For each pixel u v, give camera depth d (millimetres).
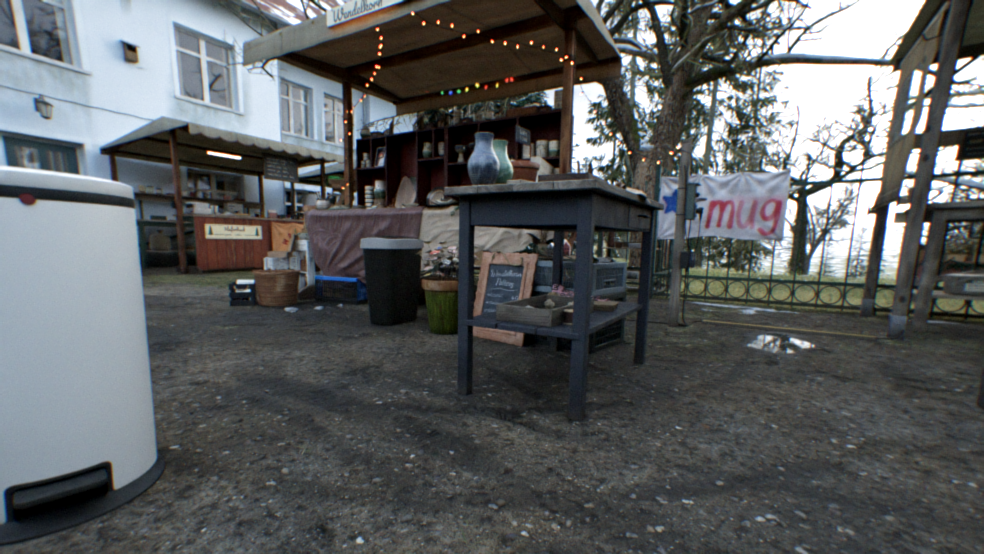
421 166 4353
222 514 966
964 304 3638
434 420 1486
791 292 4195
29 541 893
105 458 1000
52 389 920
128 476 1049
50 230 893
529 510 996
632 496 1057
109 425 1001
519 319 1625
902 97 3570
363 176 4797
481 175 1574
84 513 956
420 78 4568
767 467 1209
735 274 8871
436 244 3535
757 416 1565
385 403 1631
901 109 3578
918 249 2832
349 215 3999
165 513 969
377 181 4622
